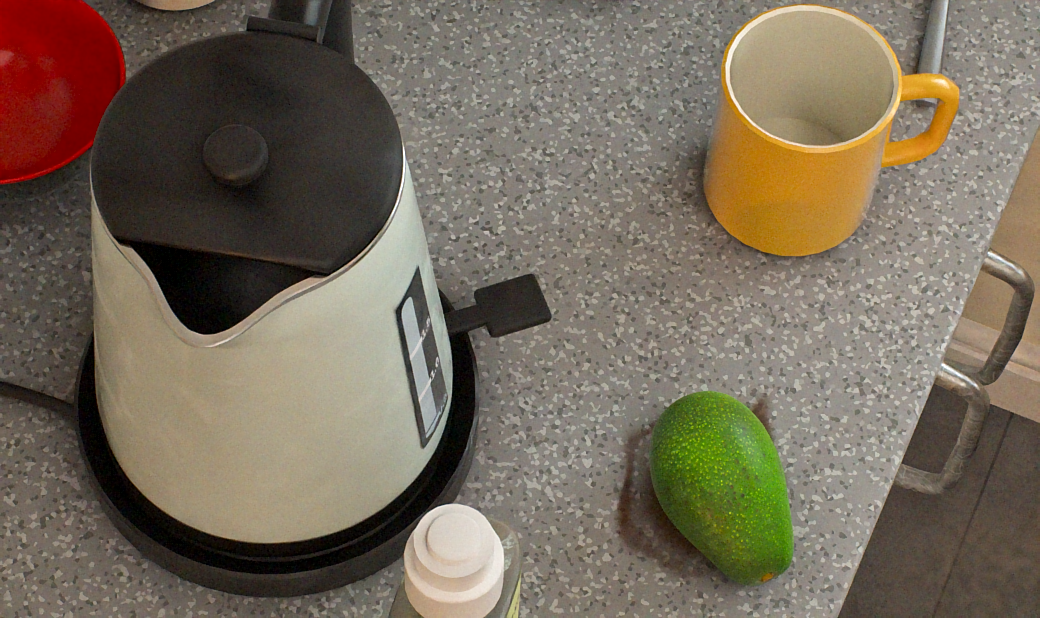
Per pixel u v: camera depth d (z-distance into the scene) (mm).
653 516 1100
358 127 932
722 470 1049
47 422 1113
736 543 1055
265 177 917
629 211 1179
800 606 1082
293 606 1073
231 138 903
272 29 958
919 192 1190
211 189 915
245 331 901
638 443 1118
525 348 1140
